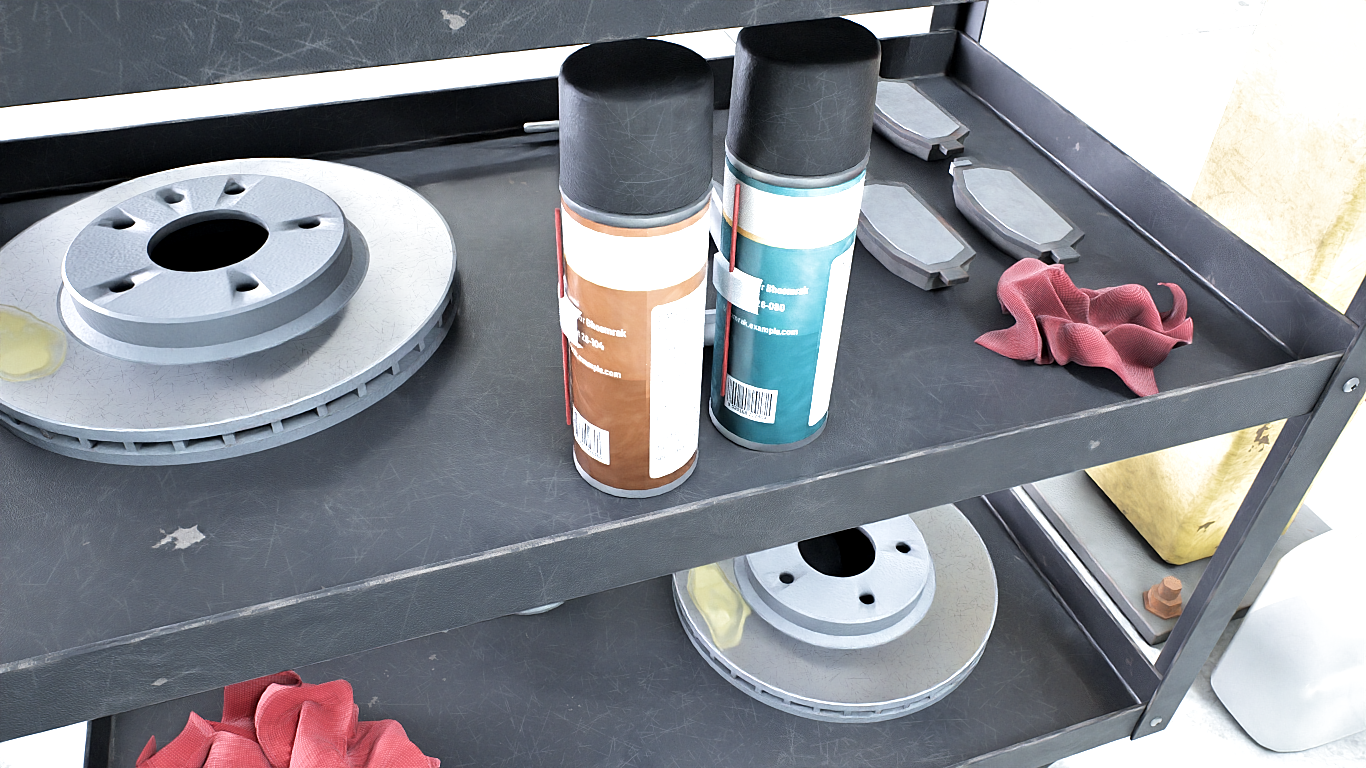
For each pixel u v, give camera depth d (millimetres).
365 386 576
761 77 437
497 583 466
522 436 568
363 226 677
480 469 548
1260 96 873
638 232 433
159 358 570
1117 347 623
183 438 534
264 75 333
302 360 574
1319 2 806
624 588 922
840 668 838
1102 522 1151
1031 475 552
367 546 507
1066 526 1147
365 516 521
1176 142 1879
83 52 312
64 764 924
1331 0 796
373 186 715
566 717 824
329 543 508
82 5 304
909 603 862
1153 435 567
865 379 613
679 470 536
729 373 544
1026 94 839
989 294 681
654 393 492
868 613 851
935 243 695
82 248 608
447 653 866
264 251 611
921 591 878
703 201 442
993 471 538
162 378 559
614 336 470
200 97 1901
